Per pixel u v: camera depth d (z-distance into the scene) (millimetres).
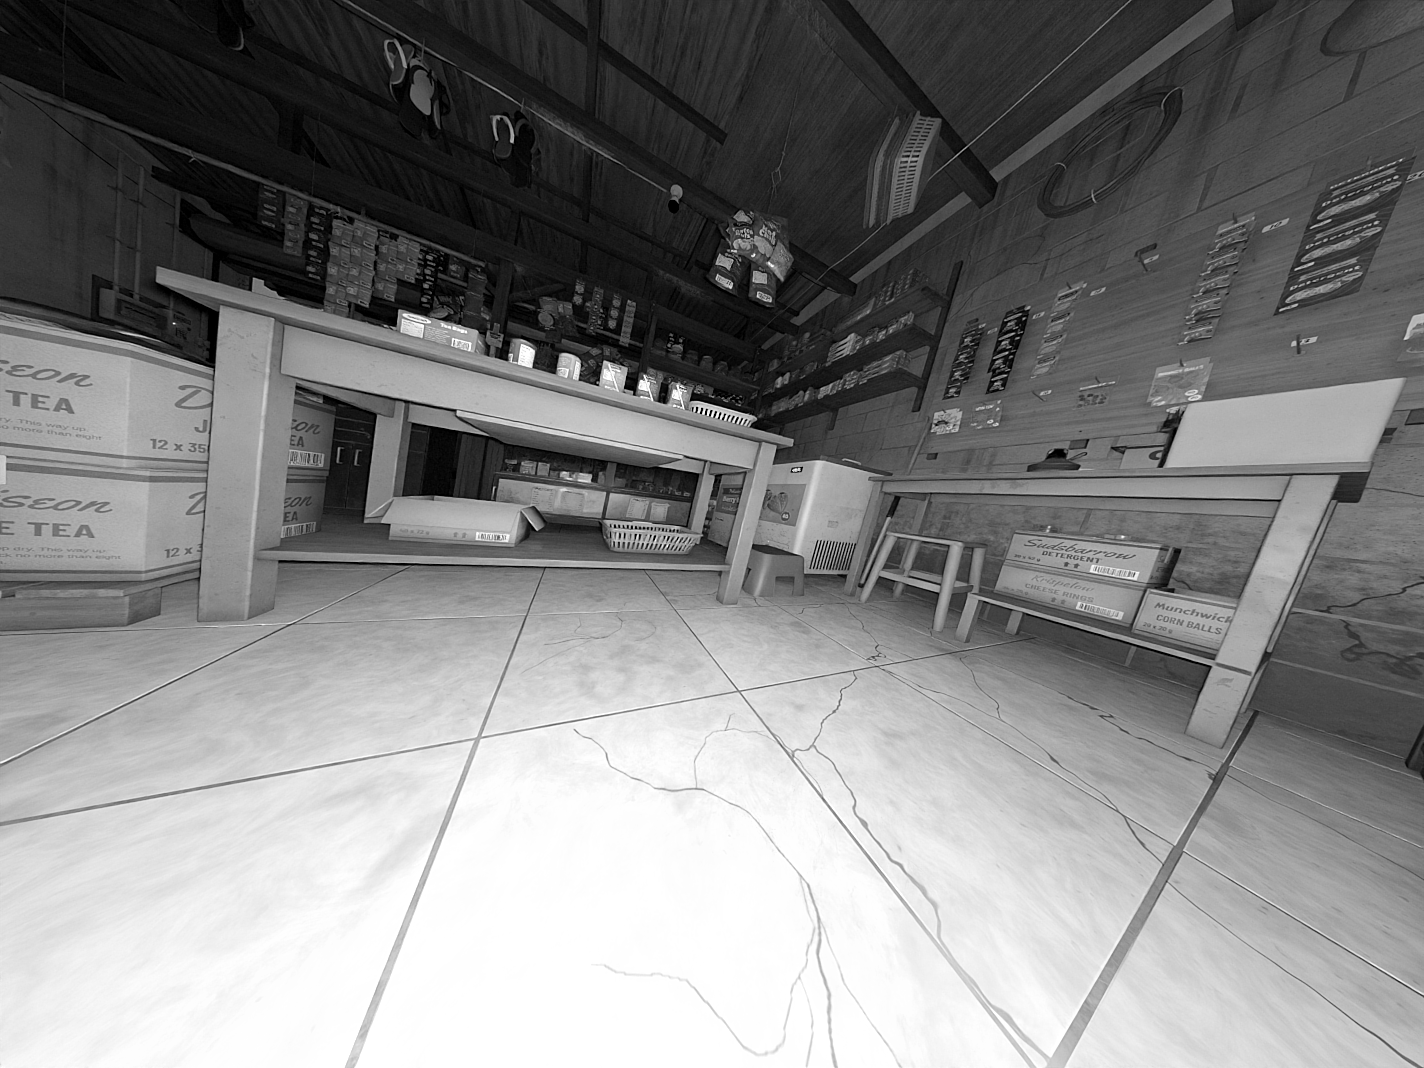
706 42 1336
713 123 1590
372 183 2077
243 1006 179
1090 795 420
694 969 216
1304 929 292
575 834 290
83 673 400
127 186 1941
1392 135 726
